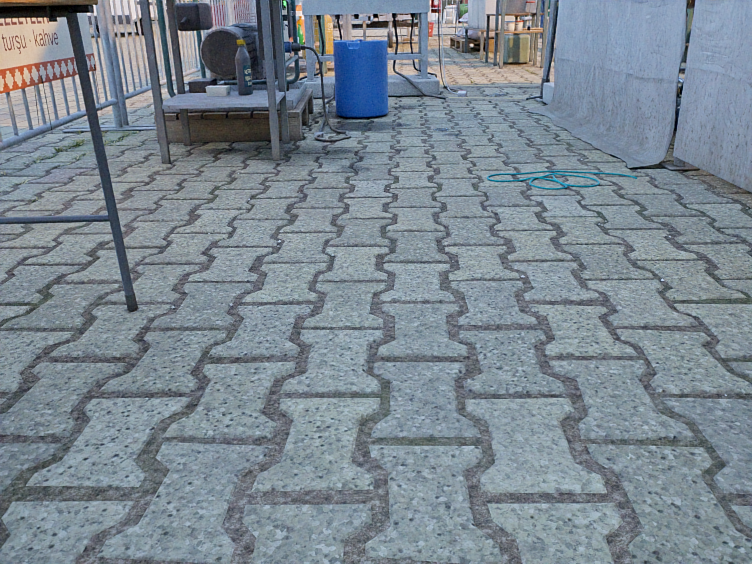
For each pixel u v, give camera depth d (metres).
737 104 1.894
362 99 3.474
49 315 1.295
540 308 1.281
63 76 2.645
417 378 1.047
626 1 2.647
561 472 0.830
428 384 1.030
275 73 4.496
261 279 1.456
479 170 2.377
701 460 0.847
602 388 1.009
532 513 0.764
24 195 2.164
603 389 1.006
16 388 1.047
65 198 2.117
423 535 0.735
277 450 0.887
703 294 1.327
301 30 5.508
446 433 0.911
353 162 2.545
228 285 1.419
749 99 1.833
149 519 0.767
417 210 1.912
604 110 2.938
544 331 1.196
